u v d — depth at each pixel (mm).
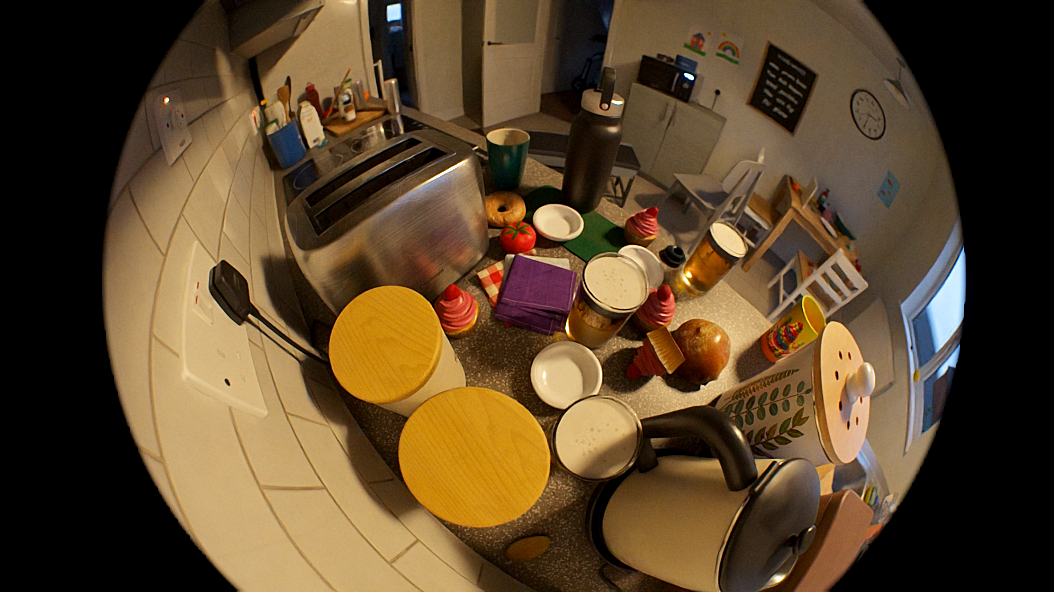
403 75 3761
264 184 449
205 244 113
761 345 376
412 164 293
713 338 315
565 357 348
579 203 499
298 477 95
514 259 412
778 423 165
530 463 154
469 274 423
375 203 233
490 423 169
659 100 1683
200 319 74
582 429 196
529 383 332
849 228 1098
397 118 796
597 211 539
